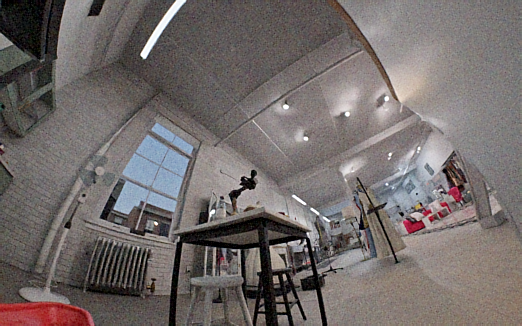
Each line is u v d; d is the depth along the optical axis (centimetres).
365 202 223.3
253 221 56.3
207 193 304.6
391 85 19.9
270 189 596.0
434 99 10.9
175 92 305.8
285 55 268.9
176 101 325.3
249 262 187.0
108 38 127.4
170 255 174.7
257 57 269.3
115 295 82.1
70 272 60.3
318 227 311.9
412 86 13.8
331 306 83.6
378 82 314.5
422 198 753.2
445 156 430.2
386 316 42.2
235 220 57.3
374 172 748.7
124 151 180.5
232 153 473.1
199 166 320.6
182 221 222.5
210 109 360.6
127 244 127.0
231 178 406.4
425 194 701.8
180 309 93.8
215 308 108.1
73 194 92.7
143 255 133.4
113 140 168.3
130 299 86.3
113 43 150.9
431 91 10.5
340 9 11.9
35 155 61.7
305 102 369.5
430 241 148.6
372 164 669.7
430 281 49.6
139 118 225.2
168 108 304.8
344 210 355.3
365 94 348.3
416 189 814.6
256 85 322.5
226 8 184.5
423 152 608.0
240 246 124.6
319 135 474.0
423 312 28.3
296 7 189.5
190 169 306.8
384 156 572.3
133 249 123.3
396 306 46.5
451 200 335.3
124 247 116.1
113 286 83.1
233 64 276.4
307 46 252.9
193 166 311.9
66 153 99.9
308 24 215.6
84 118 130.8
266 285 37.9
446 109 9.7
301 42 246.2
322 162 600.4
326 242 284.9
